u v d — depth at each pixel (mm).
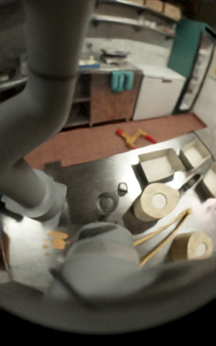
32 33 64
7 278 91
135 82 1451
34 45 73
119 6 1067
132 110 1792
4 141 106
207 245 133
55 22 54
